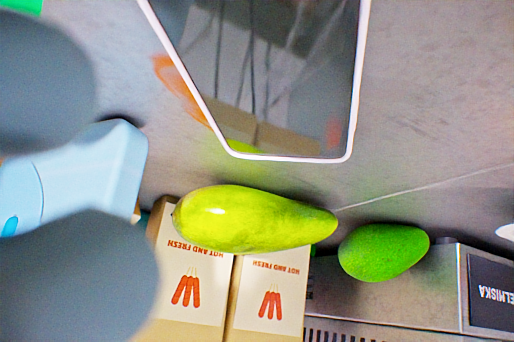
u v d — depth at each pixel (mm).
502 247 386
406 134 197
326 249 539
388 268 332
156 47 159
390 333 371
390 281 391
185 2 119
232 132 204
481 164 215
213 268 386
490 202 270
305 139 199
